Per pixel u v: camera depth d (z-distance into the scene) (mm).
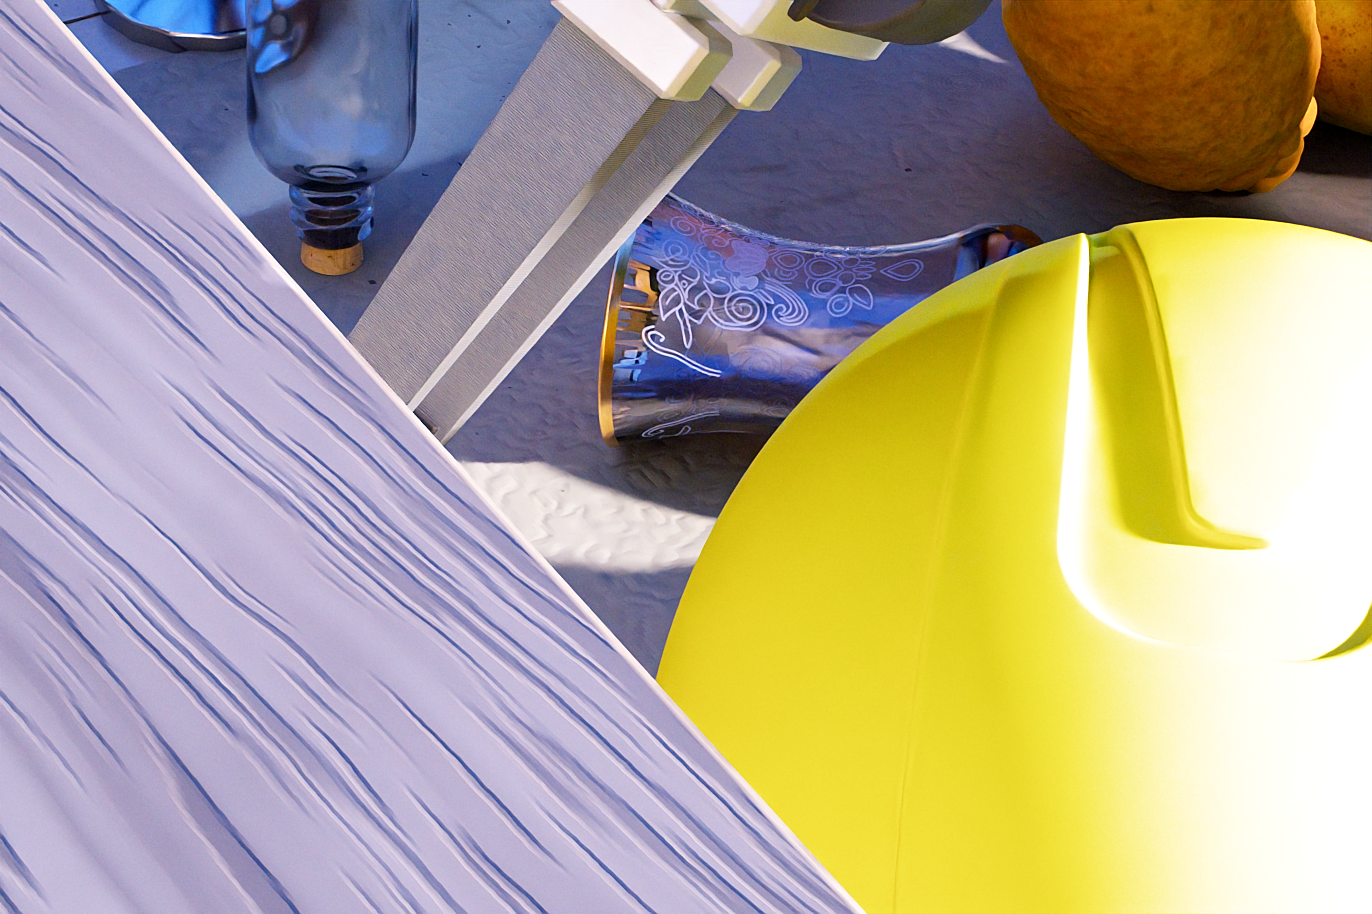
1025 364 588
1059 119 895
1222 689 542
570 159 585
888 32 582
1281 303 596
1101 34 858
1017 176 933
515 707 143
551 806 139
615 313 794
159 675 143
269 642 145
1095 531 564
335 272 878
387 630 146
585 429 839
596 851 137
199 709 141
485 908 134
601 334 868
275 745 140
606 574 799
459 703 143
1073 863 536
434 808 138
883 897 558
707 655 605
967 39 983
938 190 925
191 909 133
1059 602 554
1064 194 928
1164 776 538
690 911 135
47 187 168
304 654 144
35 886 133
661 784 140
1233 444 568
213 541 149
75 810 137
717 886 136
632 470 828
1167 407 578
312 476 153
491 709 143
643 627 786
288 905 134
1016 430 577
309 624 146
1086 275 612
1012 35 885
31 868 134
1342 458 571
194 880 134
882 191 923
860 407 611
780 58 613
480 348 630
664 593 796
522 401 845
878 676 570
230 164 913
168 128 924
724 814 139
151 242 165
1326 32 922
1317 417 573
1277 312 594
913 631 570
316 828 137
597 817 138
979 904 540
